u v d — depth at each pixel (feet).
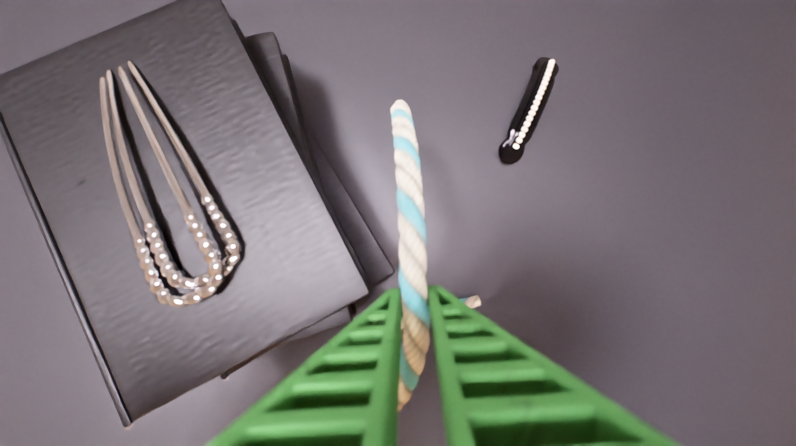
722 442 0.950
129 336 0.554
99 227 0.574
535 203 1.017
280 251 0.581
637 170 1.043
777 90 1.096
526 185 1.023
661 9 1.118
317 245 0.584
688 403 0.960
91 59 0.611
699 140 1.064
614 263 1.003
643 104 1.072
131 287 0.564
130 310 0.559
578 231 1.011
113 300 0.560
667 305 0.993
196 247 0.576
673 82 1.086
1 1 1.032
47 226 0.575
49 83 0.603
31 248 0.943
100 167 0.587
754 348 0.987
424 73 1.056
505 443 0.174
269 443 0.178
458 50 1.070
